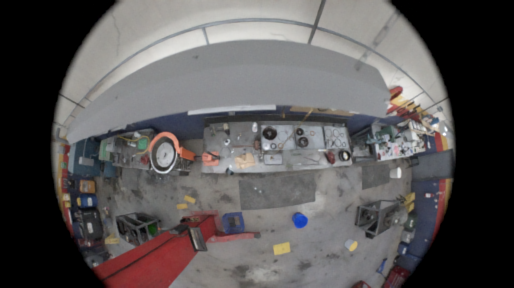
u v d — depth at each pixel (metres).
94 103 0.135
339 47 0.535
